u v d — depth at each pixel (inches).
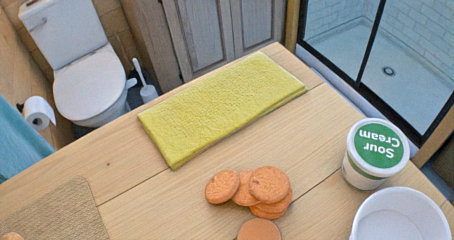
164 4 50.64
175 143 19.53
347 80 64.18
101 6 60.36
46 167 19.62
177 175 18.57
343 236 15.28
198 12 56.09
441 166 50.85
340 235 15.34
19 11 45.86
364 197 16.54
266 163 18.60
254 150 19.26
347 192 16.87
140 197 17.78
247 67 23.54
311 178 17.68
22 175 19.31
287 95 21.32
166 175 18.62
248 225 15.84
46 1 46.11
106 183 18.53
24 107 37.71
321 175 17.74
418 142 53.36
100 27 57.22
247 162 18.76
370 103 60.53
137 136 20.71
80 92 49.48
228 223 16.41
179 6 53.15
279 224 16.12
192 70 66.98
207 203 17.27
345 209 16.24
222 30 62.89
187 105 21.58
